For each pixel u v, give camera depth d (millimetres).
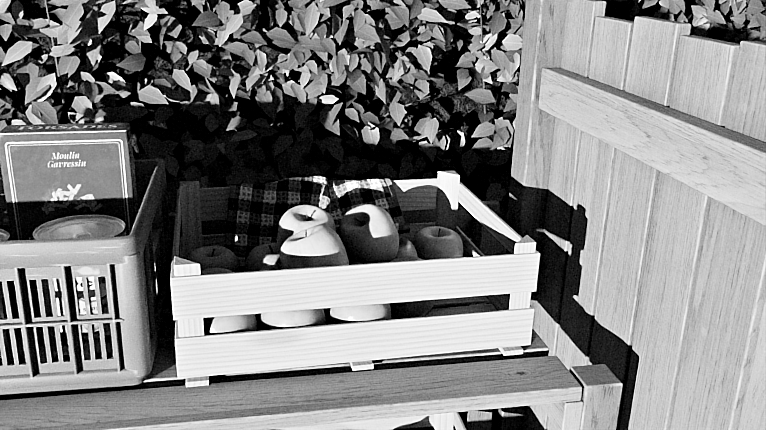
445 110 1562
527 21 1109
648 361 891
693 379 803
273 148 1391
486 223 991
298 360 817
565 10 1070
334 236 858
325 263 840
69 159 914
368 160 1448
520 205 1165
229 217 1048
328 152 1525
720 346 756
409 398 790
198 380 800
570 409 827
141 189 1012
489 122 1594
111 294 750
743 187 667
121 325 767
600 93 919
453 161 1589
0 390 770
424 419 1222
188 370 790
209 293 768
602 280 996
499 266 836
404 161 1472
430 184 1108
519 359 873
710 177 713
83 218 913
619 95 887
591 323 1036
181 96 1328
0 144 891
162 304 927
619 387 830
